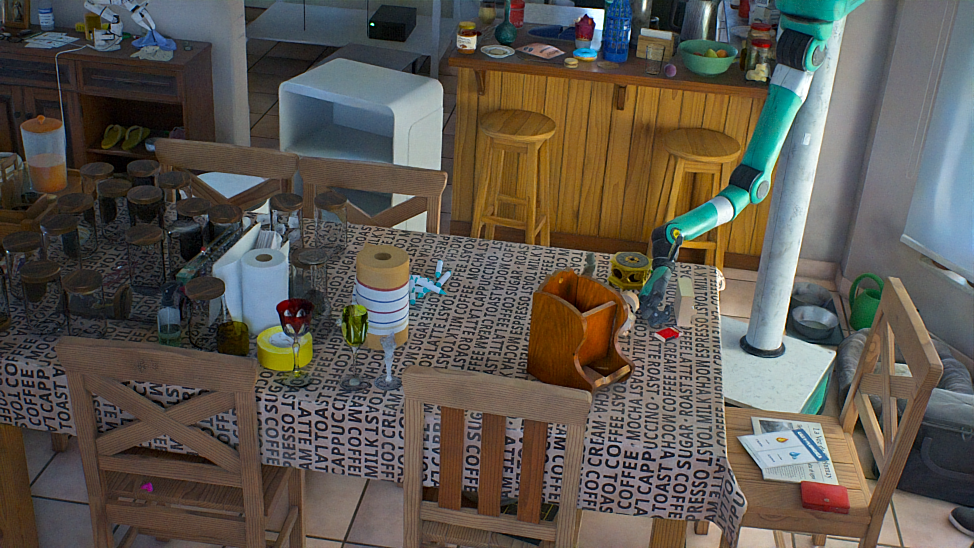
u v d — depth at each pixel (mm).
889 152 4717
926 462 3780
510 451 2763
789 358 4015
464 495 3011
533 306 2868
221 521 2921
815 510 3054
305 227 3614
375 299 2942
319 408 2789
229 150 3755
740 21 5511
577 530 2927
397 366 2946
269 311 3003
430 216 3735
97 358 2688
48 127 3749
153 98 4936
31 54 4916
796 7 3319
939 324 4626
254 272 2950
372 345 3006
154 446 2913
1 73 4993
